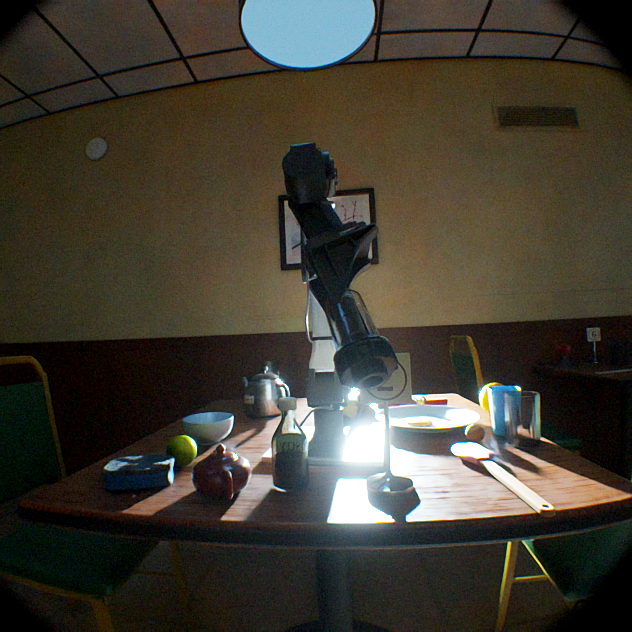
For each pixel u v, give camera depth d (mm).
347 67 2219
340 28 966
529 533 387
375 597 1187
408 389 517
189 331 2218
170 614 1112
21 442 959
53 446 1084
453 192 2095
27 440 983
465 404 1060
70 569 699
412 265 2095
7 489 865
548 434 1533
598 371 1503
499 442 677
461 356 1710
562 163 2030
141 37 1870
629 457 1514
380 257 2118
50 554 748
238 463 523
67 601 1115
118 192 2338
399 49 2082
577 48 1905
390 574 1316
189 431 748
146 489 531
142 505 474
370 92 2191
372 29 960
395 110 2165
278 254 2187
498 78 2106
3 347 2361
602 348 1933
